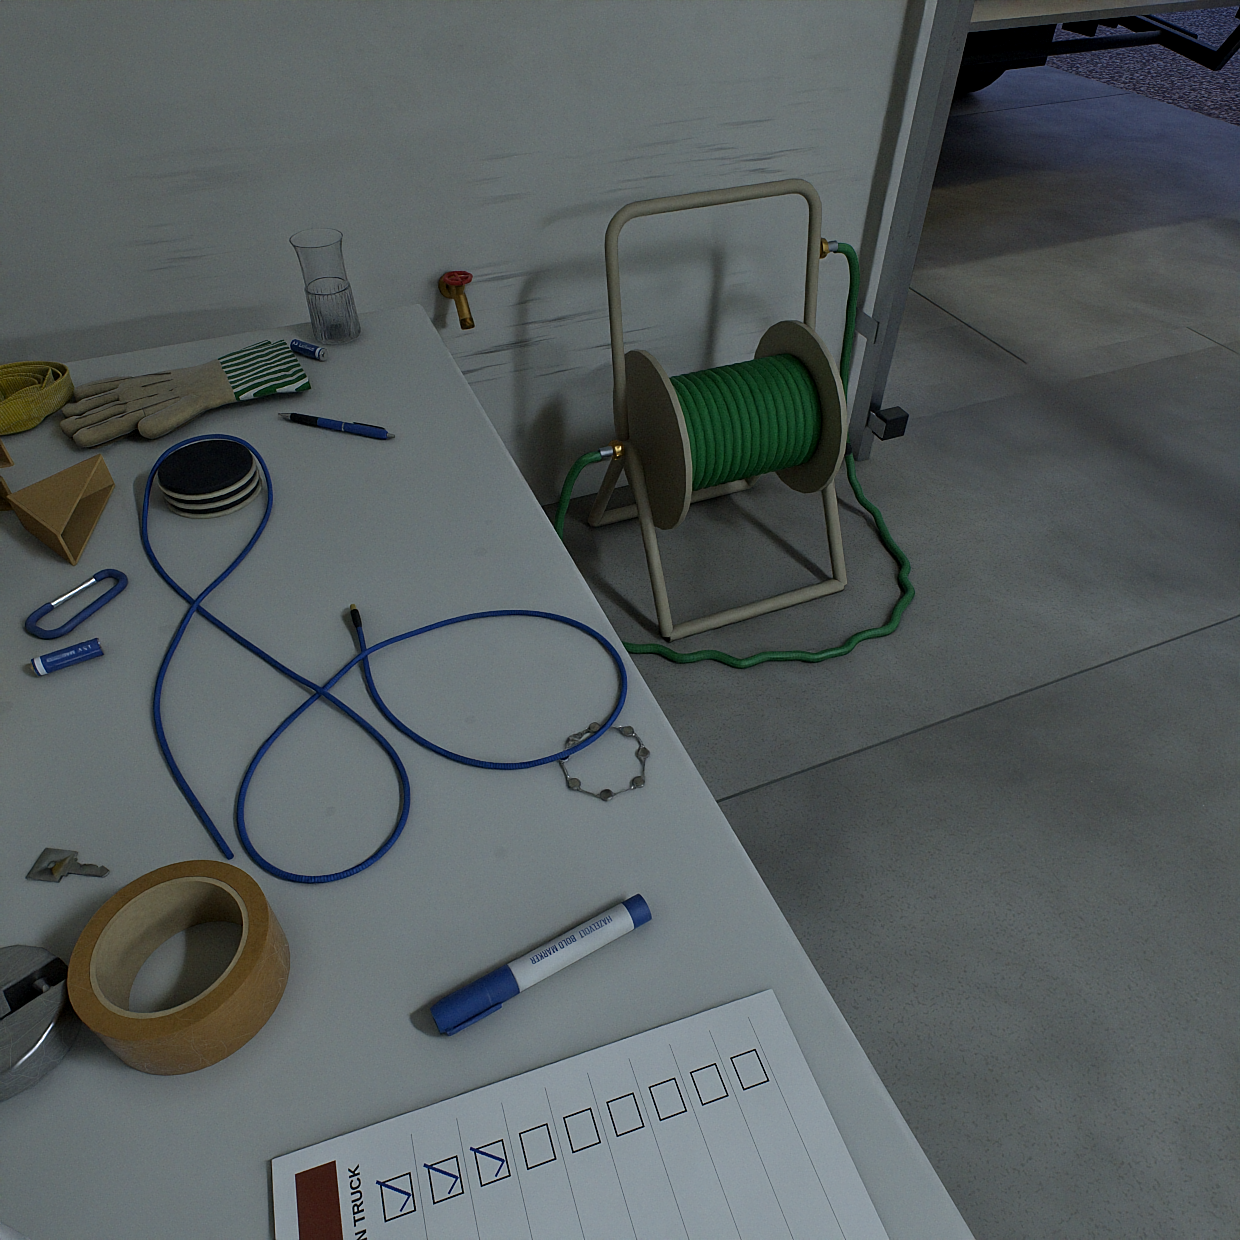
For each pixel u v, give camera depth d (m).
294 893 0.564
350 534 0.828
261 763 0.638
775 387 1.656
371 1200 0.440
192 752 0.645
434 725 0.663
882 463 2.231
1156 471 2.205
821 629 1.801
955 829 1.462
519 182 1.609
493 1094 0.475
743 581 1.908
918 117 1.739
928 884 1.390
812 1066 0.489
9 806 0.612
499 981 0.506
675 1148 0.456
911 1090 1.174
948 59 1.639
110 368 1.057
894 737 1.603
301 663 0.709
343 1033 0.502
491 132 1.538
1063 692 1.679
